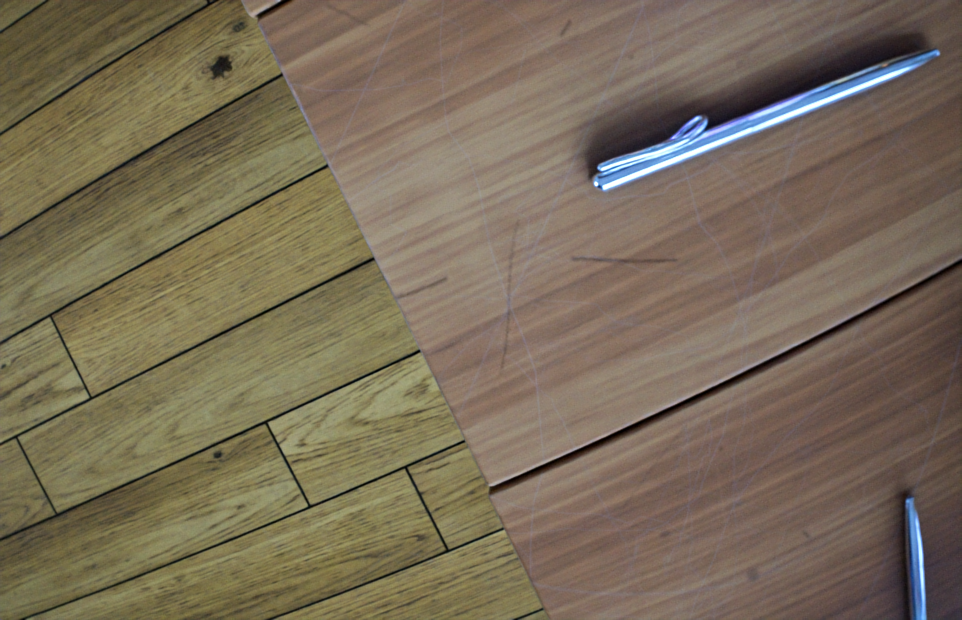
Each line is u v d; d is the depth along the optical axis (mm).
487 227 353
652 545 358
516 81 343
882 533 342
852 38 319
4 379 1229
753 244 337
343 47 352
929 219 323
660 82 335
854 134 324
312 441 1166
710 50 330
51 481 1238
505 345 357
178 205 1154
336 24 351
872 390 335
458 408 364
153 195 1157
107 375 1200
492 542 1146
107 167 1162
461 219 354
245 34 1111
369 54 351
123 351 1192
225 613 1221
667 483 354
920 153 320
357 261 1126
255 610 1212
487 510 1141
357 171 358
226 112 1128
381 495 1161
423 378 1132
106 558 1240
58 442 1227
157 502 1214
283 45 356
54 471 1235
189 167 1145
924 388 332
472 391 362
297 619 1204
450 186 353
